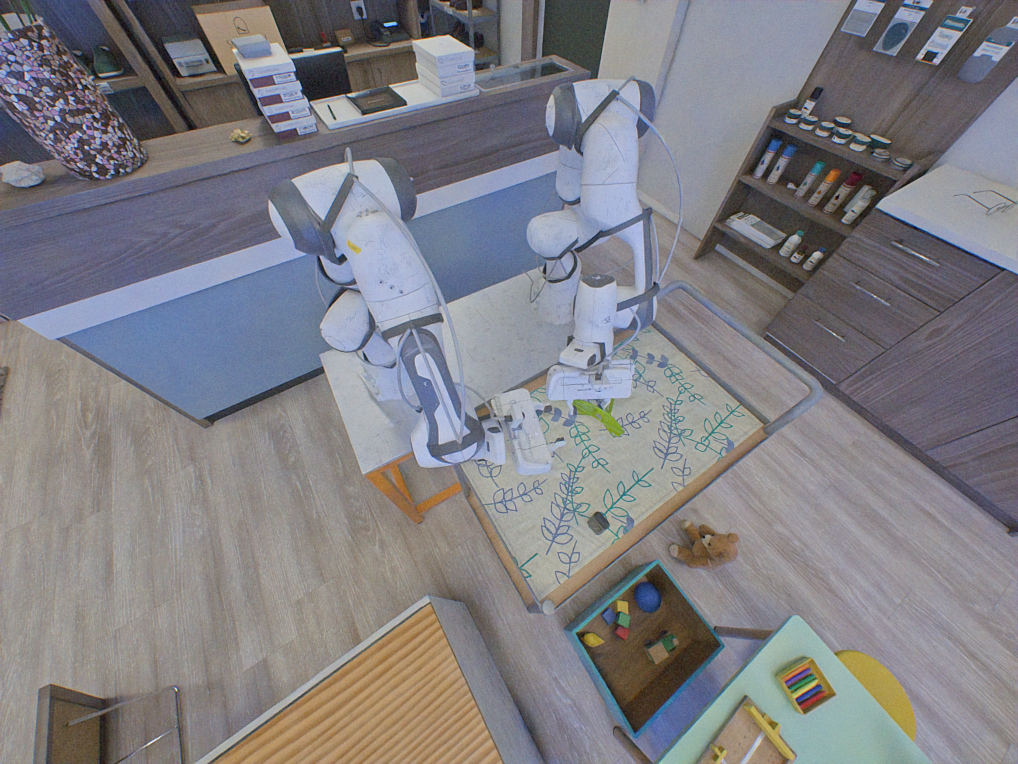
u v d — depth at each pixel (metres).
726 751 0.817
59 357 2.026
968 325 1.350
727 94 2.127
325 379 1.959
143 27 1.853
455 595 1.400
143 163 1.045
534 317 1.288
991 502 1.566
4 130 1.934
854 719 0.874
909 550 1.504
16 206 0.923
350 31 2.376
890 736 0.857
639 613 1.362
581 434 0.922
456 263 1.915
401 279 0.513
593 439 0.915
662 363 1.052
